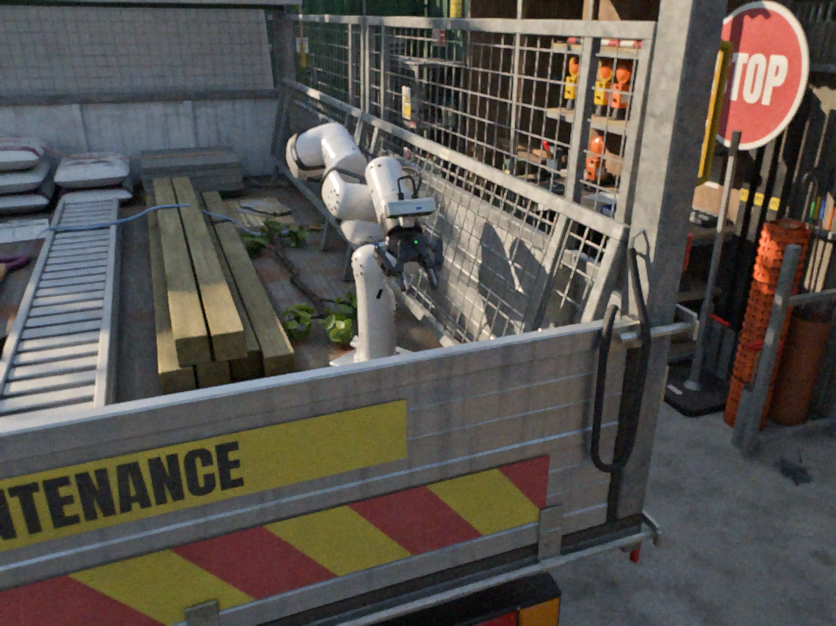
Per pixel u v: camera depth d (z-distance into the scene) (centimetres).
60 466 83.3
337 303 205.9
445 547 111.9
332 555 103.6
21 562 86.0
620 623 227.4
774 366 317.1
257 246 259.5
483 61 687.9
